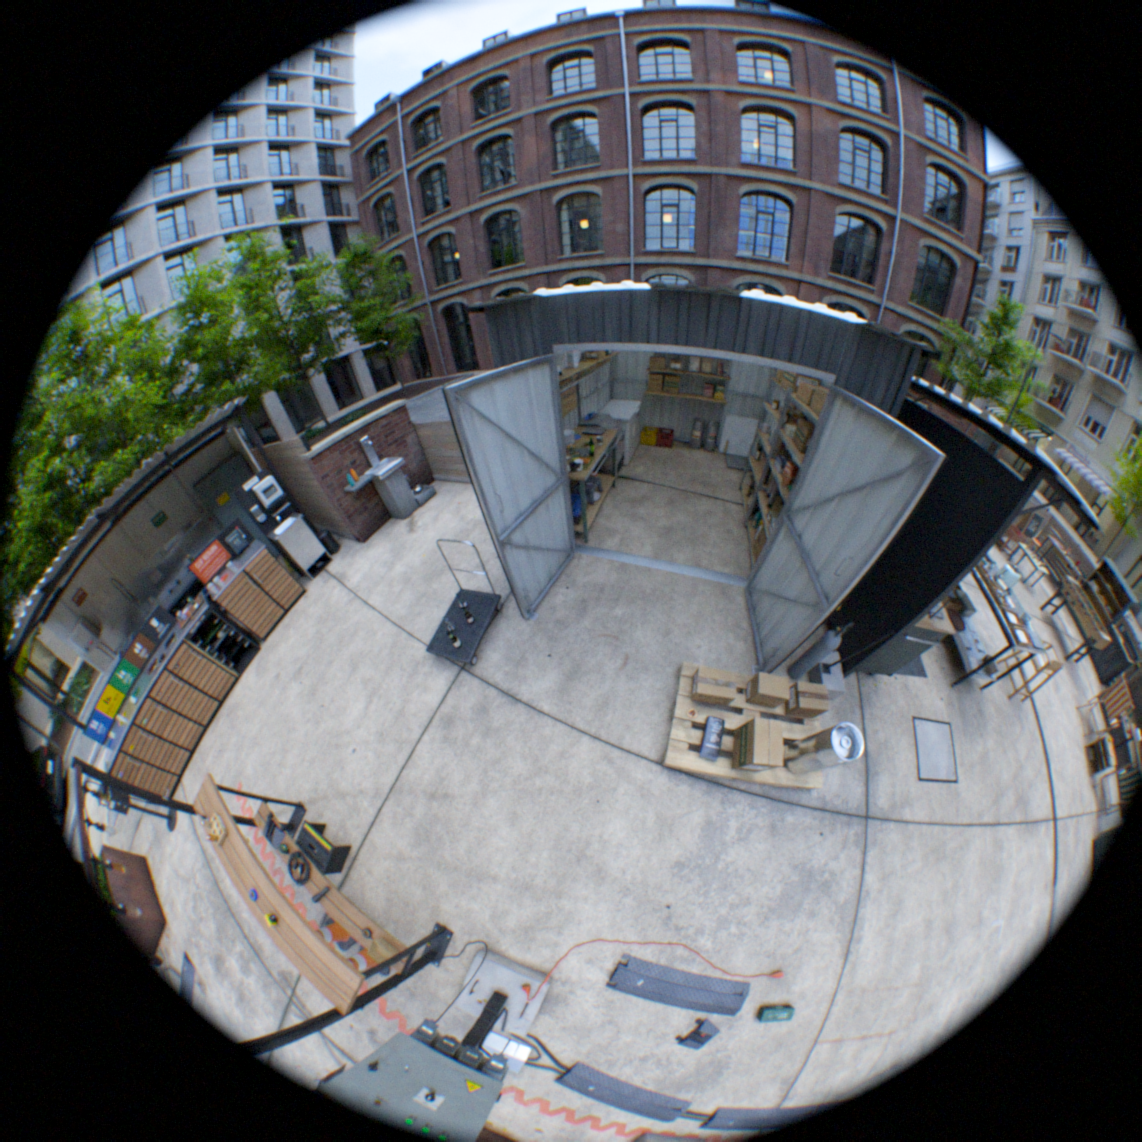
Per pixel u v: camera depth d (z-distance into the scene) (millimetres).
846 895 855
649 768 1739
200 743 1390
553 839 1436
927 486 733
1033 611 1800
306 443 2495
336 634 2565
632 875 1256
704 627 2507
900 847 934
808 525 1717
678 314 1399
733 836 1350
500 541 1935
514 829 1476
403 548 3509
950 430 943
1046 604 1627
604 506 3876
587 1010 602
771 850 1233
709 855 1290
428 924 953
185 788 969
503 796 1630
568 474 2750
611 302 1462
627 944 935
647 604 2724
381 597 2922
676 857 1310
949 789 1046
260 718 1793
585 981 759
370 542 3666
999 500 641
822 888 952
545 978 748
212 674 1700
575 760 1807
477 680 2250
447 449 4215
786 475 2268
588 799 1617
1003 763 892
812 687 1677
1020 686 1261
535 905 1128
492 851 1365
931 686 1716
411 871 1198
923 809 1048
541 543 2558
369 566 3303
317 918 746
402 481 3752
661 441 5126
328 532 3396
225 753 1431
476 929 979
